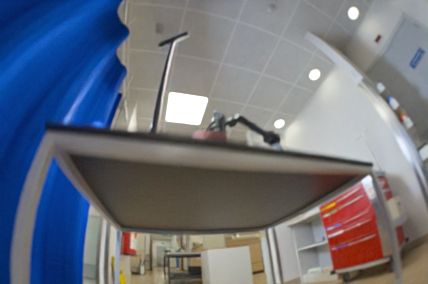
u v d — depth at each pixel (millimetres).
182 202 702
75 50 696
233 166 426
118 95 1791
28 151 408
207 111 2817
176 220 957
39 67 459
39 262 434
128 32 1251
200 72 2223
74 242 670
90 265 1274
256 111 2886
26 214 192
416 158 626
